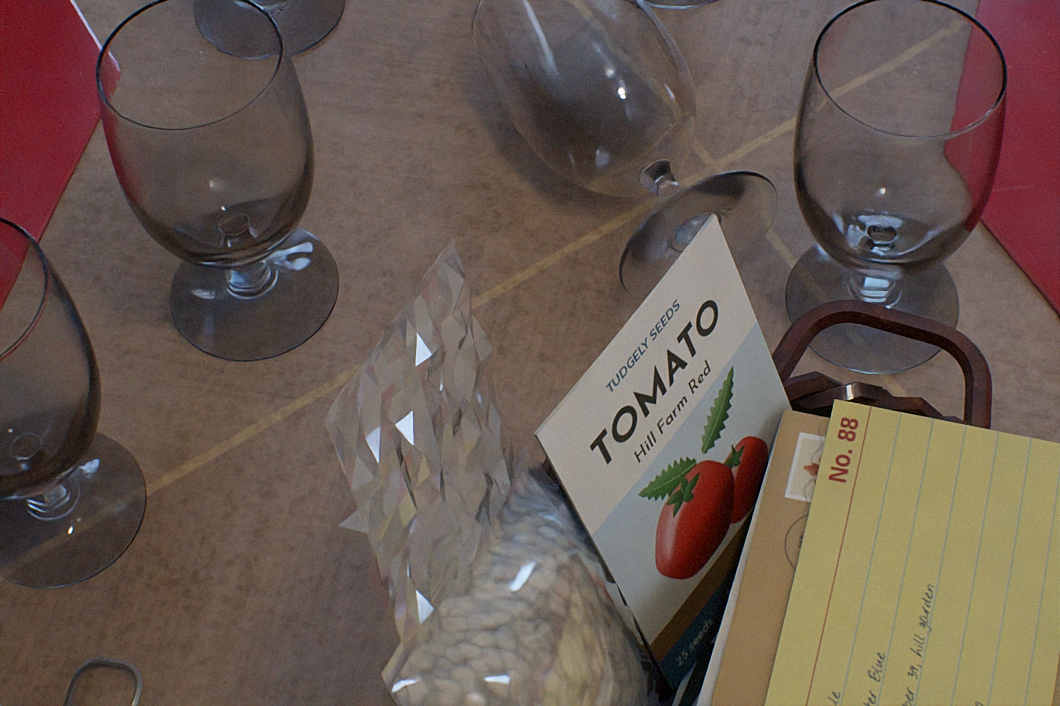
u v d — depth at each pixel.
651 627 0.525
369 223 0.691
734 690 0.495
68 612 0.602
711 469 0.528
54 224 0.696
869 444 0.535
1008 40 0.730
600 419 0.485
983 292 0.663
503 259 0.679
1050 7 0.740
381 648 0.592
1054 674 0.490
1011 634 0.498
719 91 0.722
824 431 0.540
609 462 0.493
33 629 0.599
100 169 0.711
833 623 0.503
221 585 0.606
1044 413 0.633
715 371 0.519
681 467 0.517
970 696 0.488
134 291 0.677
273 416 0.644
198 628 0.598
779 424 0.544
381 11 0.754
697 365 0.512
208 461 0.634
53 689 0.586
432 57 0.738
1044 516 0.518
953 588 0.507
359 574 0.607
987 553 0.512
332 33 0.748
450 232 0.687
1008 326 0.654
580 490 0.487
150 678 0.588
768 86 0.723
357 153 0.711
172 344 0.663
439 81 0.730
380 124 0.719
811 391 0.557
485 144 0.711
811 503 0.525
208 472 0.631
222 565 0.611
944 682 0.491
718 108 0.717
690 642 0.541
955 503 0.522
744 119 0.714
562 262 0.677
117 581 0.608
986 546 0.513
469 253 0.681
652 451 0.505
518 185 0.699
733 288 0.518
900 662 0.495
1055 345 0.649
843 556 0.515
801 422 0.542
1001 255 0.672
